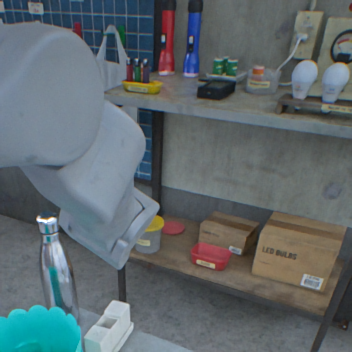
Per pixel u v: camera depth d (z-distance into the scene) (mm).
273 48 1324
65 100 216
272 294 1407
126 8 1430
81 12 1515
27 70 195
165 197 1873
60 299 861
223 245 1608
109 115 269
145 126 1664
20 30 201
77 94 220
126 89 1240
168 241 1679
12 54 196
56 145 226
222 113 1085
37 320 807
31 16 1627
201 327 1761
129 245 438
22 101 200
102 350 799
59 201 293
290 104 1020
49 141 221
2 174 2332
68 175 260
